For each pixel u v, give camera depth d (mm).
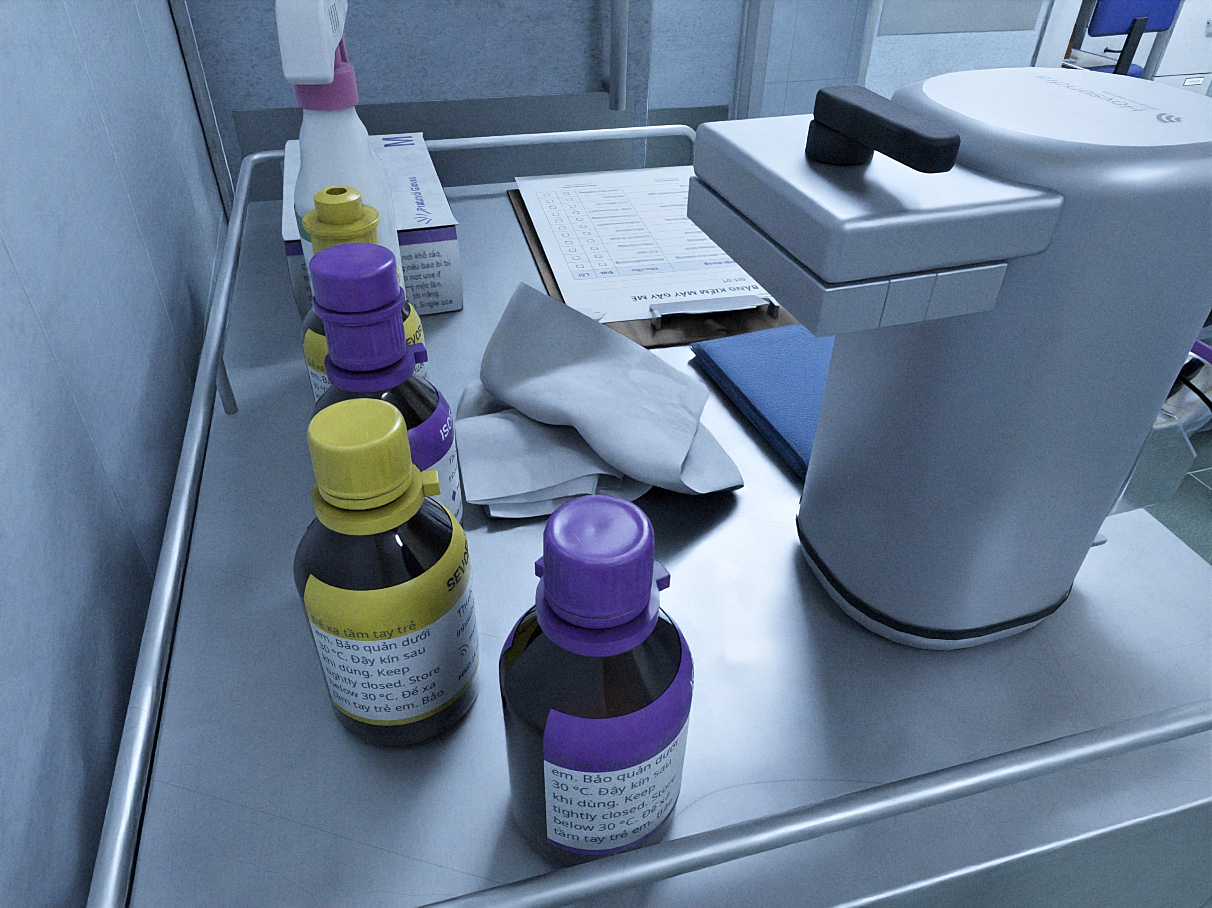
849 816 266
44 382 405
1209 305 292
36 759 334
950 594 351
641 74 1156
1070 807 322
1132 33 3056
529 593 406
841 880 298
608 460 441
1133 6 3003
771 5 3054
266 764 331
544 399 459
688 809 319
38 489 378
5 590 332
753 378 539
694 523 449
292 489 465
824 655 379
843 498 369
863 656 379
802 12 3112
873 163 267
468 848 305
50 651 363
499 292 663
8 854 302
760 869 301
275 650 376
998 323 280
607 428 443
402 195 641
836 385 360
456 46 1076
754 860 304
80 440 439
